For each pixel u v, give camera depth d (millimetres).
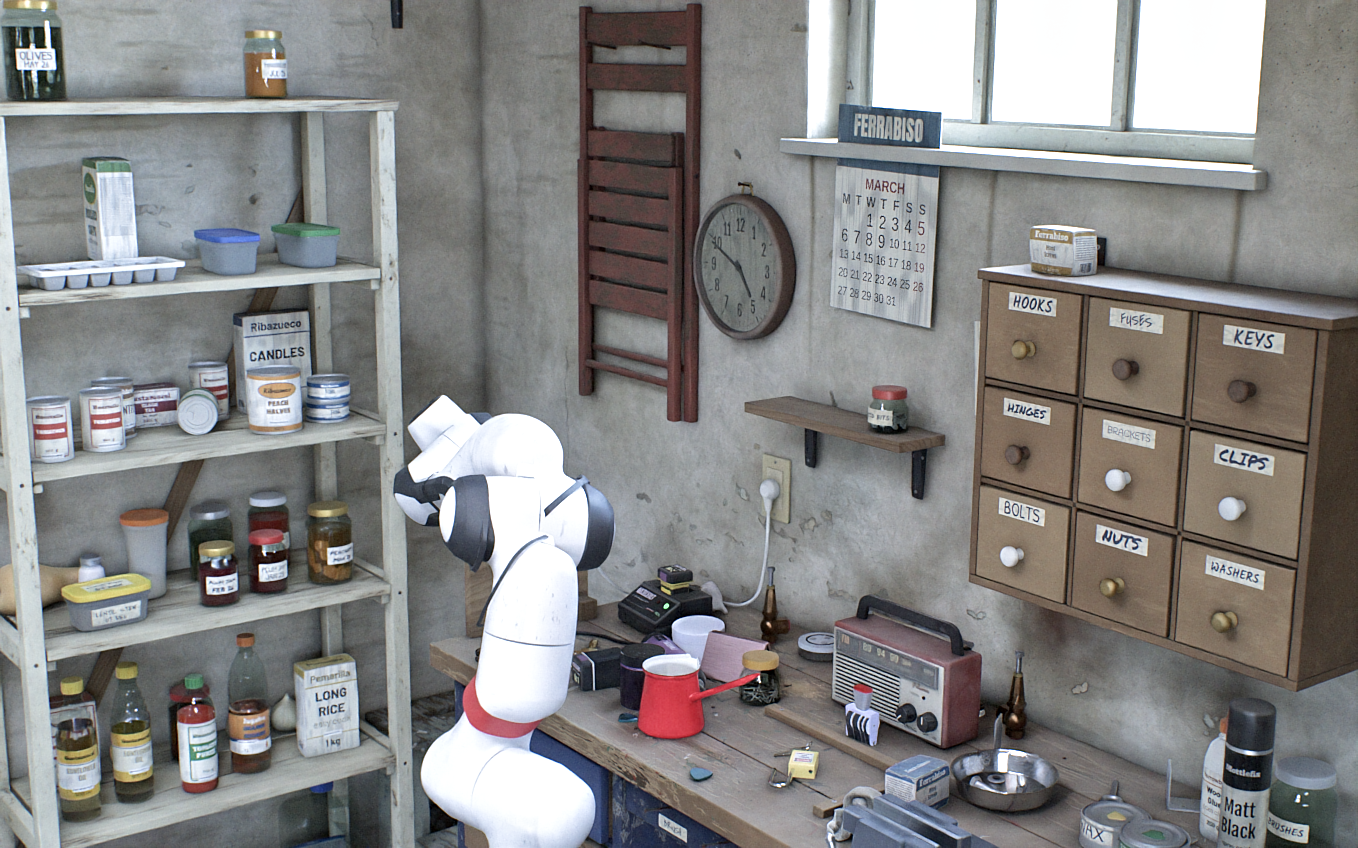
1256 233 2257
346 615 3822
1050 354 2328
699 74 3149
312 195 3545
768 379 3109
